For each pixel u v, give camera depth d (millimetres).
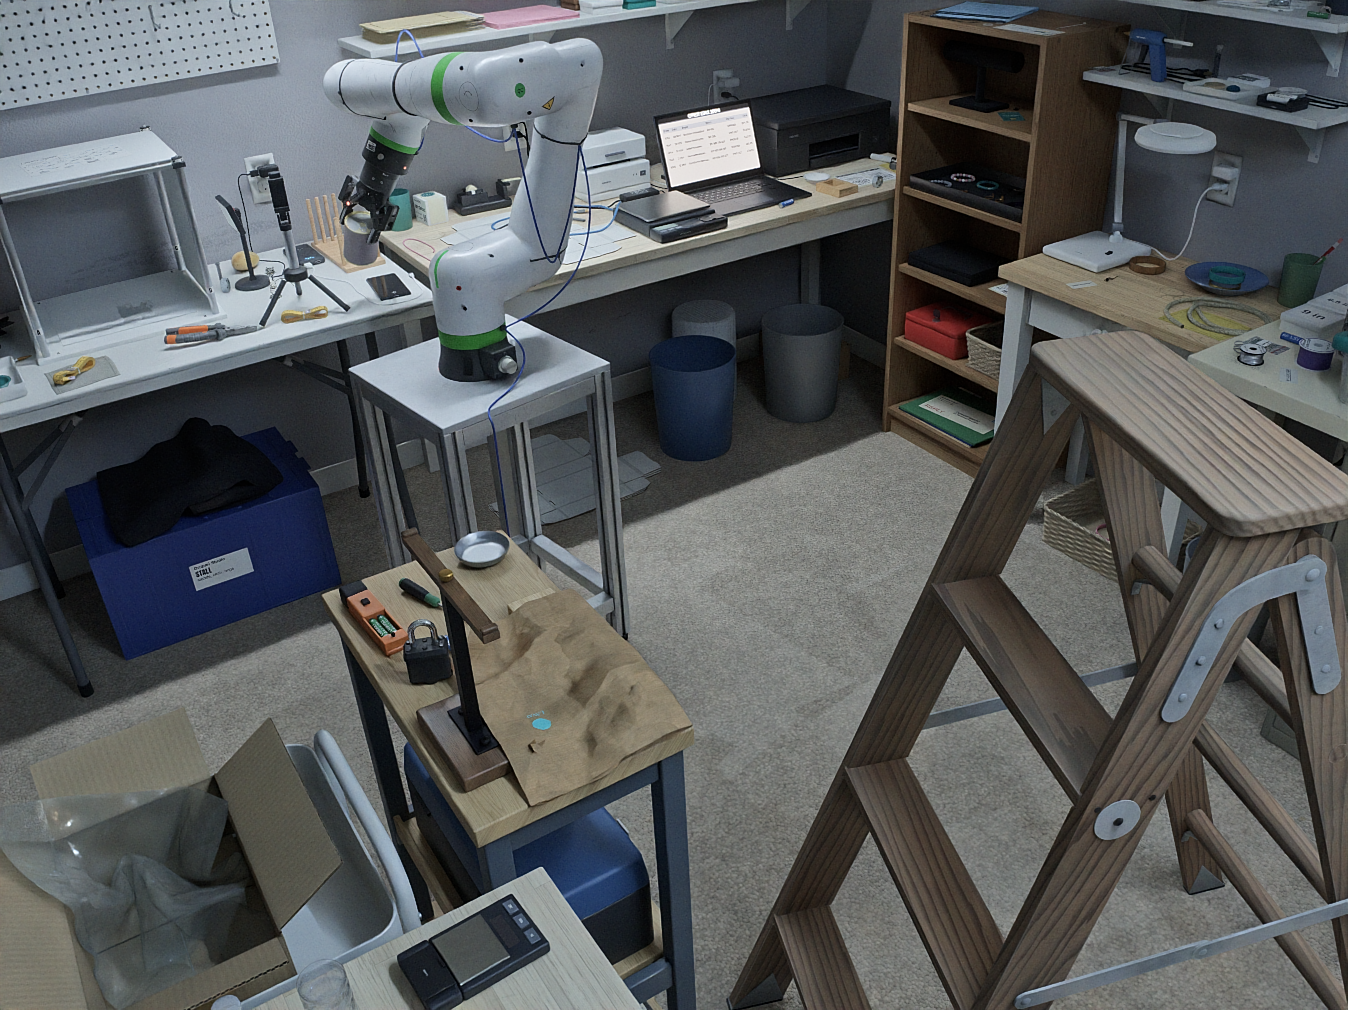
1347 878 1242
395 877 1159
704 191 3127
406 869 1842
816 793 2247
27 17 2394
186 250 2679
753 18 3401
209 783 1297
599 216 3016
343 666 2640
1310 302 2270
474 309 2197
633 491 3232
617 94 3269
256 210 2863
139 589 2627
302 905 1110
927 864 1417
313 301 2588
